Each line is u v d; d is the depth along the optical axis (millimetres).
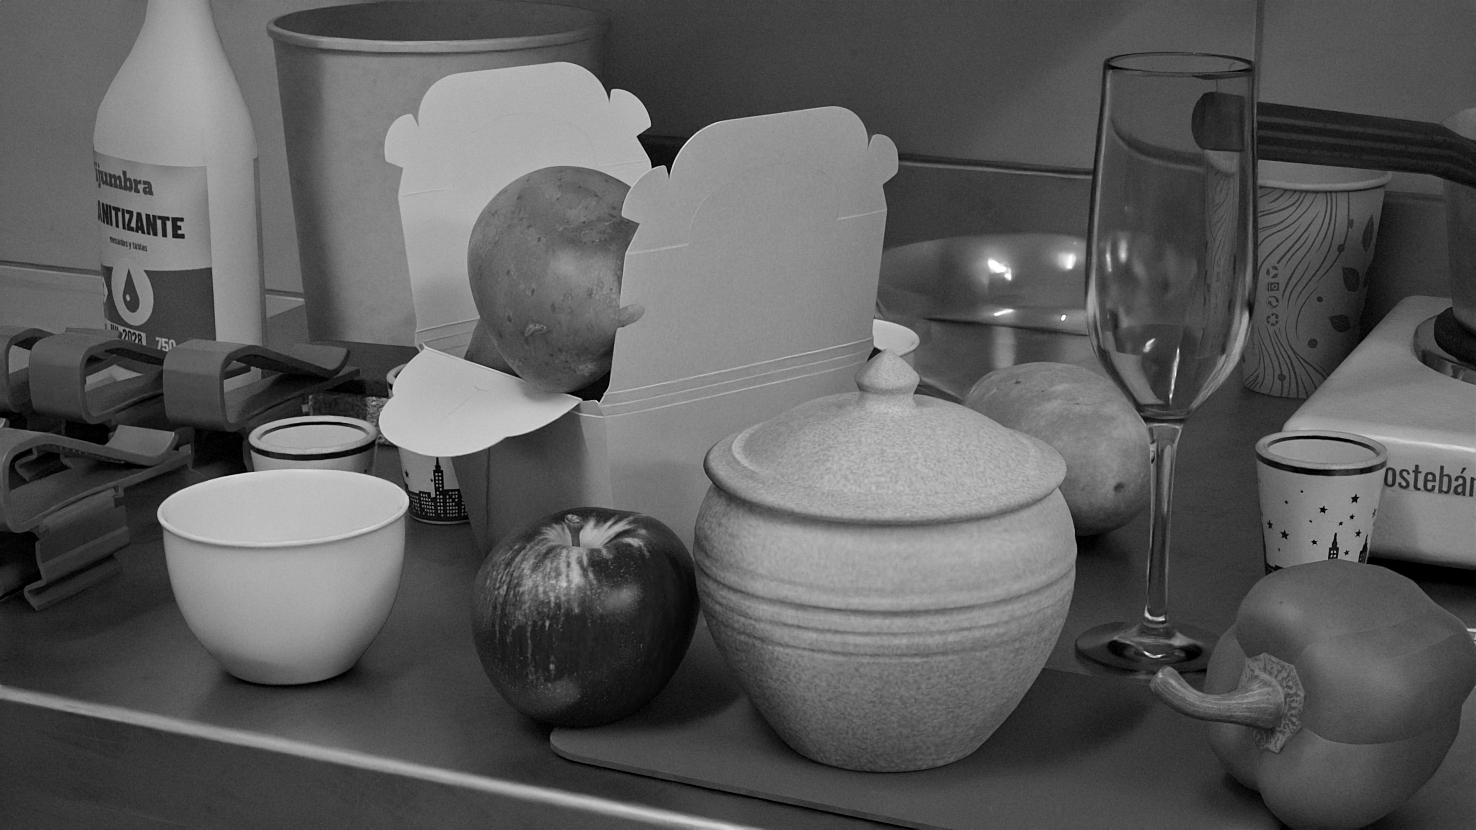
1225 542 1091
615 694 872
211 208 1263
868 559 807
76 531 1020
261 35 1629
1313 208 1273
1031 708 907
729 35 1500
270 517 978
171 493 1157
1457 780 856
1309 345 1299
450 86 1055
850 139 978
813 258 989
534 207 953
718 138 935
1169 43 1396
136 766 915
